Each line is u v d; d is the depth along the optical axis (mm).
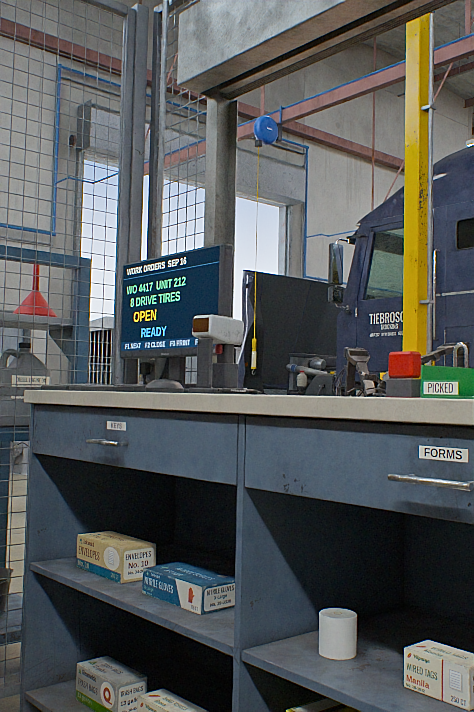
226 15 2066
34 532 2297
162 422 1787
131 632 2509
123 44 2681
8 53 10758
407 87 4339
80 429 2081
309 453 1419
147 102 12286
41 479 2316
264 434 1516
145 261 2435
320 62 15006
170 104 12586
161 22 2704
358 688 1354
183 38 2216
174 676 2412
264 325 10899
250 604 1560
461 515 1167
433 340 7656
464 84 17553
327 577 1712
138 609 1830
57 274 11161
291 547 1641
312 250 14710
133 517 2527
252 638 1561
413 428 1244
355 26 1861
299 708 1468
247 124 8390
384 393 2956
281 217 14336
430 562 1838
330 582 1718
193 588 1810
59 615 2343
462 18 14859
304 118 14673
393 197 8202
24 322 2611
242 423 1569
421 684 1338
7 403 2523
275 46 1961
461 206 7491
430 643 1395
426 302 4185
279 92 14244
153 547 2129
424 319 4248
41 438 2256
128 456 1890
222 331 1808
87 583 2052
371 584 1811
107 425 1973
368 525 1809
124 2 12051
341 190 15310
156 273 2383
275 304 10960
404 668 1367
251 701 1555
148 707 1951
